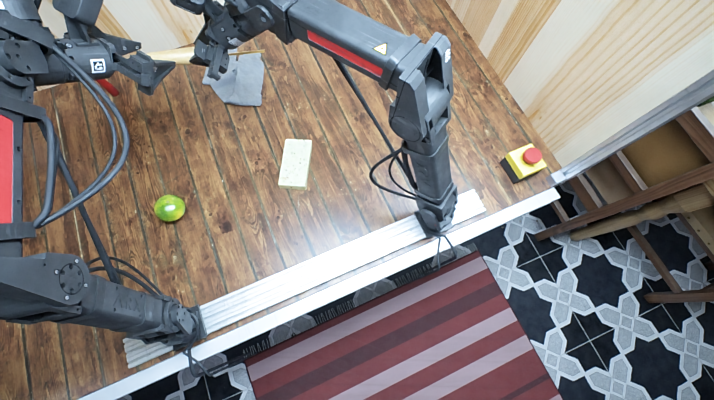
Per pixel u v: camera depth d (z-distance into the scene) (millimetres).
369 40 407
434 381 1425
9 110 351
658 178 1021
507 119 898
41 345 701
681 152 936
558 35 722
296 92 916
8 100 349
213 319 704
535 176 845
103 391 678
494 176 843
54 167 371
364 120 890
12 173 342
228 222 794
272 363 1438
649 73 586
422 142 490
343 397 1400
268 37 977
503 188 833
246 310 713
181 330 608
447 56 411
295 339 1471
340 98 912
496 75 945
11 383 677
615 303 1547
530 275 1583
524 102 890
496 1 847
